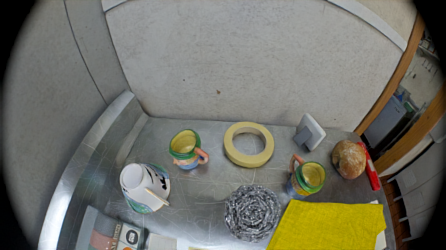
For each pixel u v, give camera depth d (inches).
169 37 8.87
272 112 13.97
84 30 5.14
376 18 4.11
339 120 13.44
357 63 7.88
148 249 5.58
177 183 9.04
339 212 6.56
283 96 12.27
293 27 7.44
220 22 7.94
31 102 2.49
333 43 7.43
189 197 8.38
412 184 17.87
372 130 42.39
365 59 7.27
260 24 7.75
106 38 7.67
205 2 6.83
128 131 11.08
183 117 15.83
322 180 6.85
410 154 18.42
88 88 7.23
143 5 6.60
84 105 7.08
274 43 8.68
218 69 10.94
